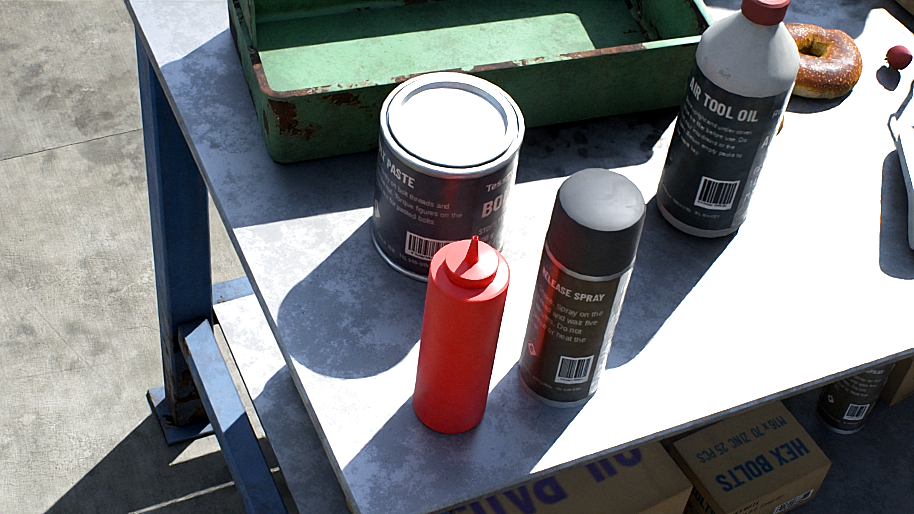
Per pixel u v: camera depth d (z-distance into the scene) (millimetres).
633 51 1297
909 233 1282
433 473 1100
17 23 2652
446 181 1130
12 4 2684
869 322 1235
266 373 1900
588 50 1290
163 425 2120
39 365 2175
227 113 1326
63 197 2393
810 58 1404
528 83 1297
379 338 1177
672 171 1246
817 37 1439
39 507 2023
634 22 1455
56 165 2437
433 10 1439
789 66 1148
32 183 2406
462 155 1139
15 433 2096
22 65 2583
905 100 1422
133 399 2152
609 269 1032
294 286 1204
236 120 1322
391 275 1221
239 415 1862
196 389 2068
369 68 1377
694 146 1206
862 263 1278
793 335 1218
